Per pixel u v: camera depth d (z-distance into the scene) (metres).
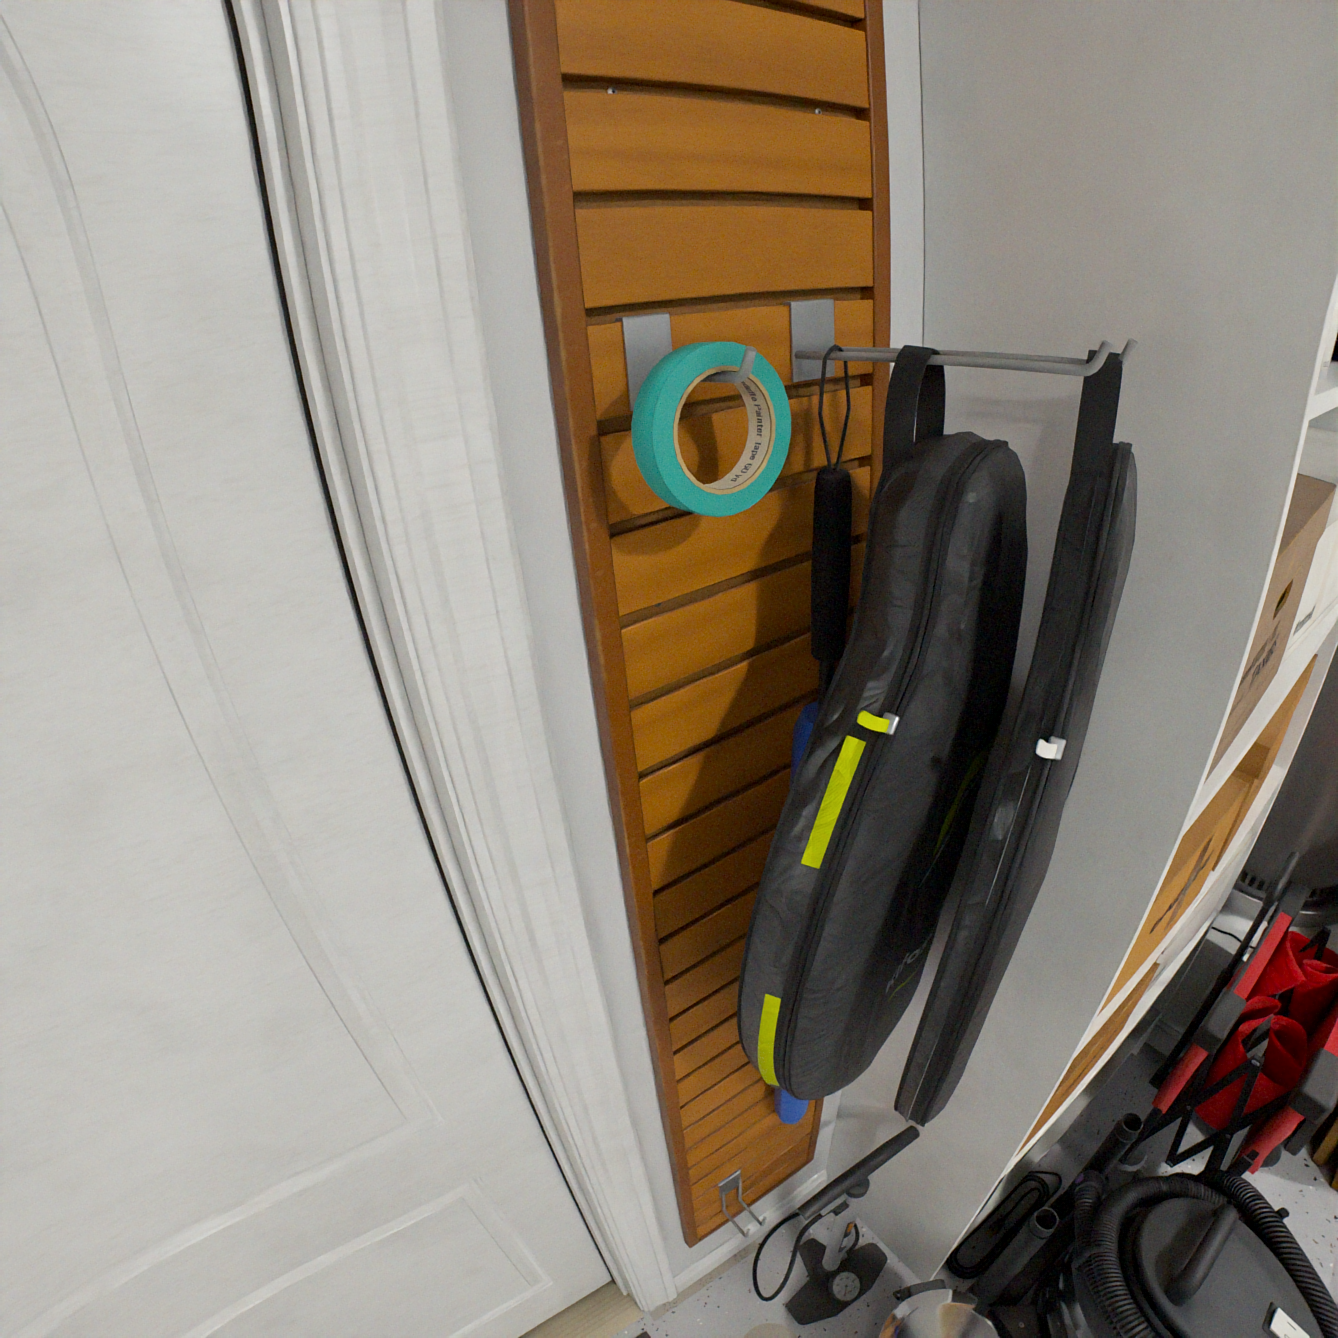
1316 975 1.151
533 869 0.630
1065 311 0.547
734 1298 1.350
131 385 0.415
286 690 0.557
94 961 0.529
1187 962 1.542
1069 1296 1.030
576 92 0.399
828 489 0.579
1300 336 0.402
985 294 0.603
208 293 0.422
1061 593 0.437
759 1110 1.104
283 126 0.373
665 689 0.650
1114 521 0.402
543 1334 1.292
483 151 0.402
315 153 0.347
